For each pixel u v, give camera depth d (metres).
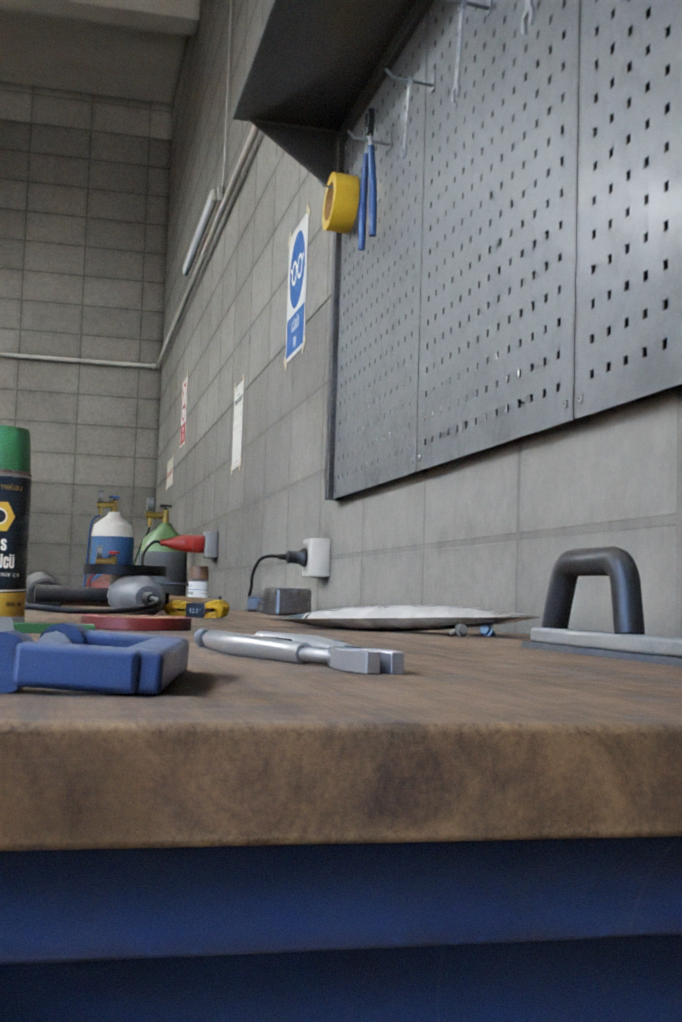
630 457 1.156
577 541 1.267
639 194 1.122
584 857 0.384
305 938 0.360
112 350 7.565
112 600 1.617
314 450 2.670
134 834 0.320
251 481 3.582
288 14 1.957
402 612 1.222
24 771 0.314
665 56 1.084
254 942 0.356
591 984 0.426
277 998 0.398
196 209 5.780
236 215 4.246
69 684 0.395
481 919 0.374
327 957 0.403
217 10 5.255
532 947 0.422
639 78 1.134
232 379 4.134
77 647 0.398
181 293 6.402
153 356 7.628
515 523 1.445
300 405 2.862
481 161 1.576
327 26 1.994
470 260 1.601
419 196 1.861
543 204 1.356
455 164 1.687
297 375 2.921
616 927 0.385
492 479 1.532
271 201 3.463
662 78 1.088
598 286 1.201
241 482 3.791
